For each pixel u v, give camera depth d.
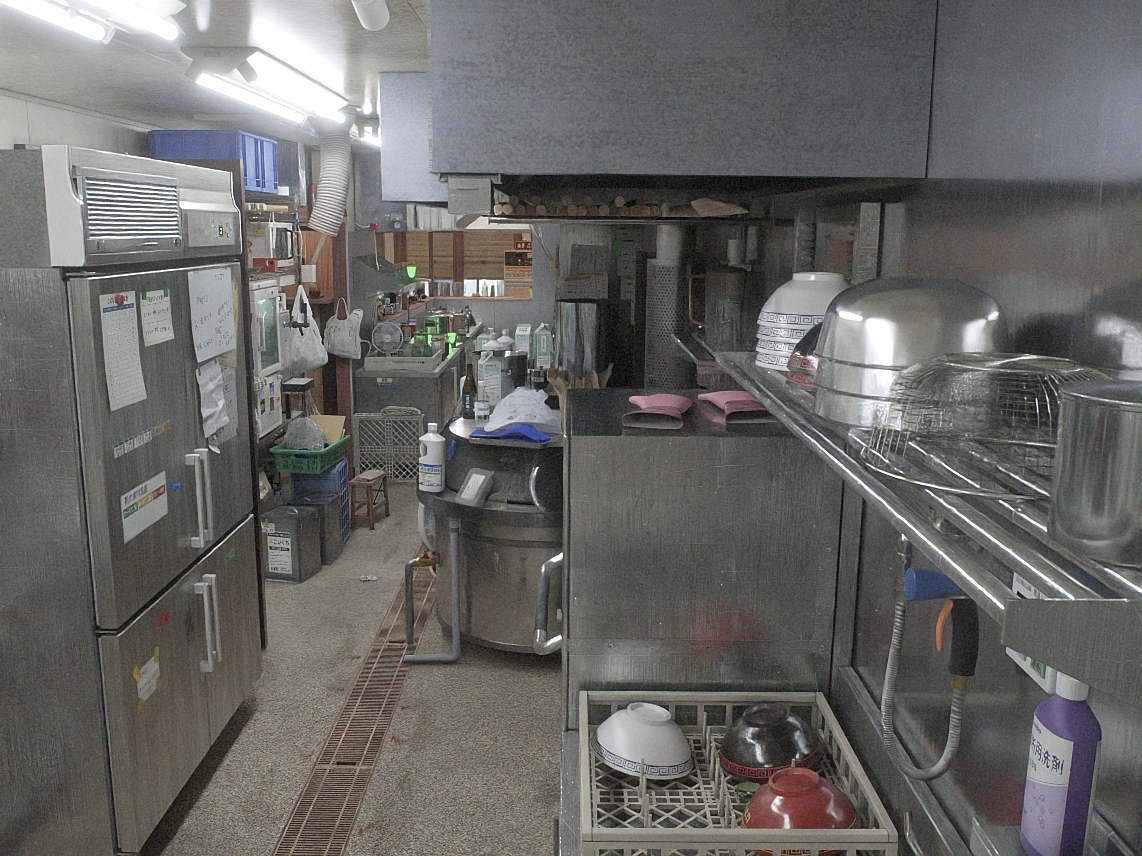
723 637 2.060
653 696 2.046
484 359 4.661
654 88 1.641
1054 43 1.221
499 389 4.690
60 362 2.475
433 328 8.811
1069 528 0.730
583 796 1.672
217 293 3.350
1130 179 1.053
